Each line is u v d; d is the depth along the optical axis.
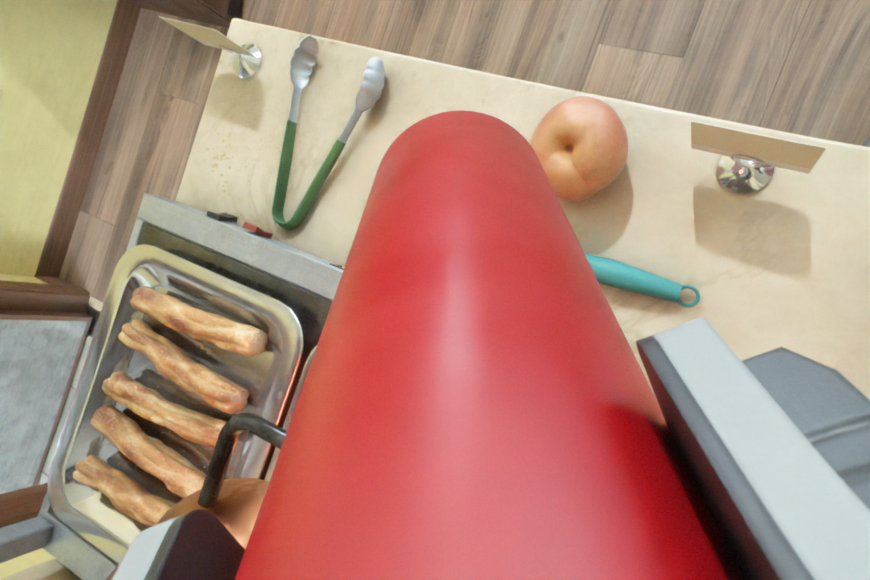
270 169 0.661
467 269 0.084
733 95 1.291
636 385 0.072
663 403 0.062
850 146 0.448
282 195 0.646
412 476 0.051
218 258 0.605
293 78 0.638
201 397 0.566
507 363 0.064
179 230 0.629
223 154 0.688
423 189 0.119
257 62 0.674
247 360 0.579
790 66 1.254
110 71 2.018
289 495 0.059
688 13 1.341
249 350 0.544
